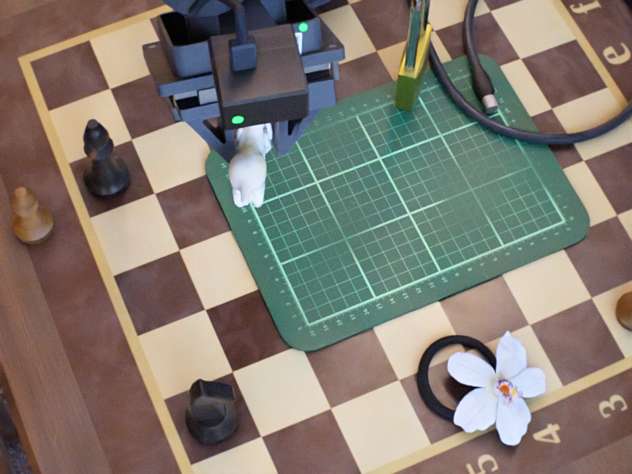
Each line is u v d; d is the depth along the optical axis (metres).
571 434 0.834
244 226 0.903
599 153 0.935
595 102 0.956
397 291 0.880
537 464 0.825
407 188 0.917
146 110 0.952
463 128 0.941
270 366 0.857
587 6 0.999
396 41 0.982
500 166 0.926
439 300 0.880
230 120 0.599
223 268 0.891
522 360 0.849
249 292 0.883
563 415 0.840
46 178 0.925
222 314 0.875
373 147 0.933
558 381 0.852
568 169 0.929
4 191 0.920
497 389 0.827
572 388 0.849
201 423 0.820
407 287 0.881
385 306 0.875
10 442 1.562
